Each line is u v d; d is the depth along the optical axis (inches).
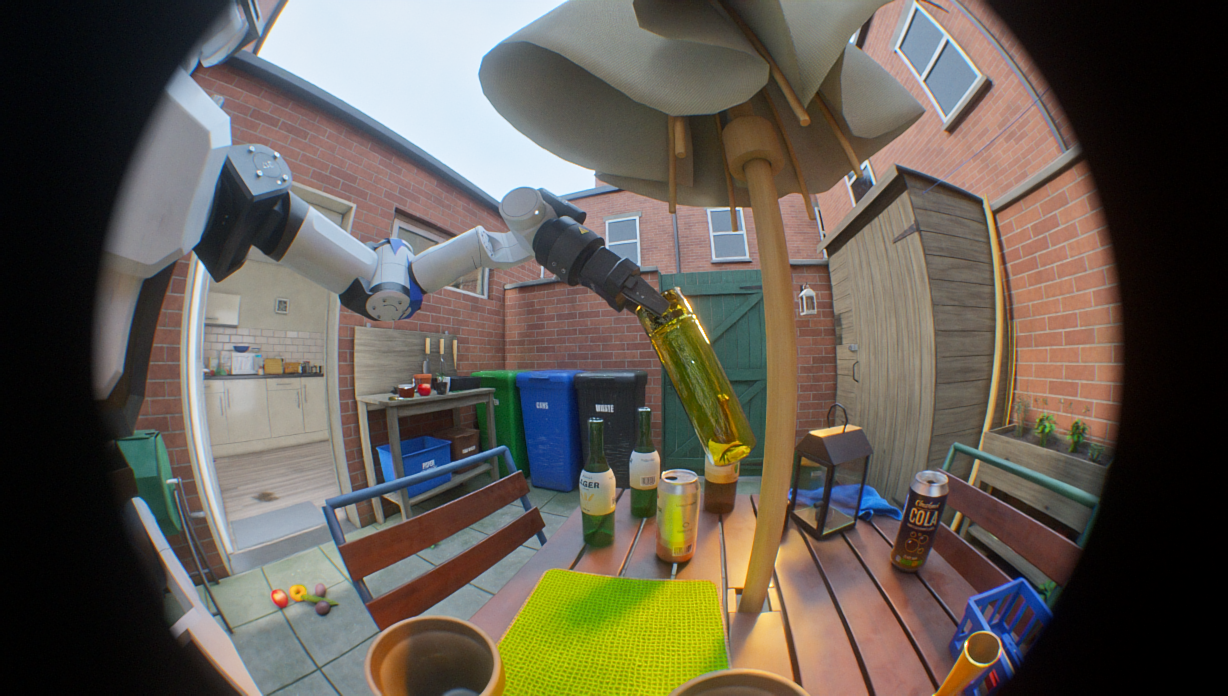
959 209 26.95
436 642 6.05
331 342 49.36
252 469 52.74
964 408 28.03
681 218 268.88
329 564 32.27
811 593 9.97
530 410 85.47
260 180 5.28
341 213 50.32
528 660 7.81
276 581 20.14
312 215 9.27
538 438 85.21
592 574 14.32
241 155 3.92
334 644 16.11
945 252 29.58
